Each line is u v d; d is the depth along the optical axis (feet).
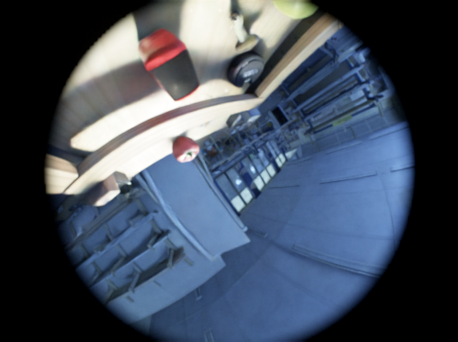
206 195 3.719
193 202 3.788
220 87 0.583
